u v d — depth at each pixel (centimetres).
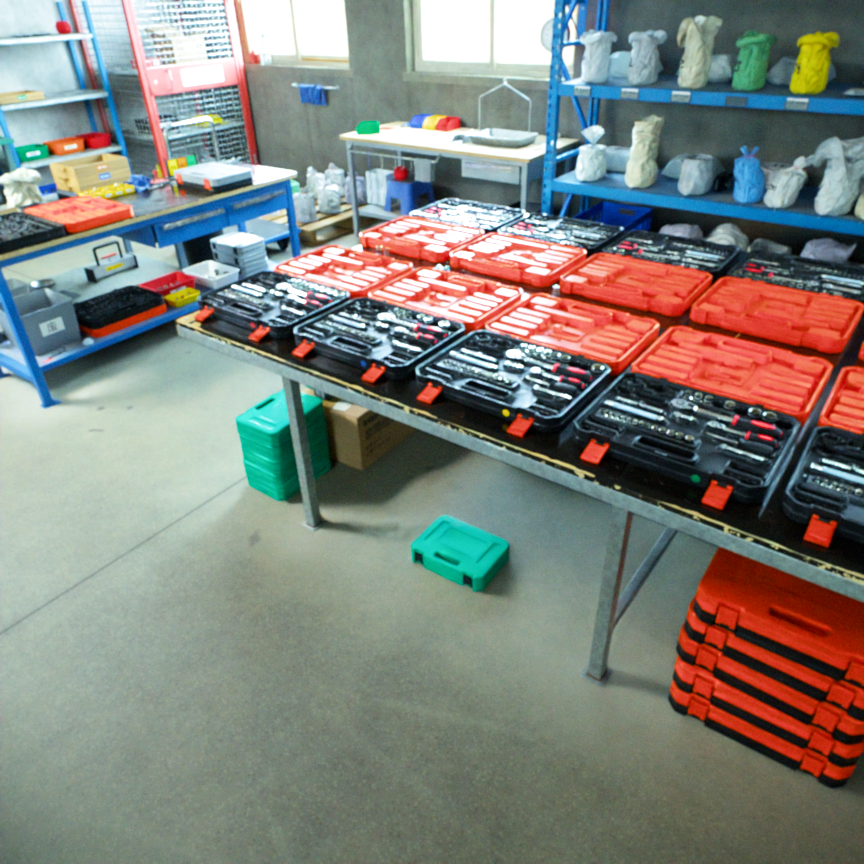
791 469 150.0
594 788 167.7
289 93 602.2
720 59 367.7
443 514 255.6
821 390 174.2
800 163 344.0
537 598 219.6
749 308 217.6
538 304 220.5
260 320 214.5
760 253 255.7
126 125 627.8
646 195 386.3
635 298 222.7
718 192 384.6
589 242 269.8
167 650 206.1
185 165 402.2
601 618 180.6
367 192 545.0
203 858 156.5
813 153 388.5
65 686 196.4
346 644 206.3
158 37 583.4
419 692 191.6
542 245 268.7
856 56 357.4
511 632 208.5
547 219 298.7
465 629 209.9
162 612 218.8
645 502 144.3
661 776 169.7
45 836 161.5
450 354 191.5
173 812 165.4
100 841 160.2
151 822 163.6
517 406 166.6
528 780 169.8
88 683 197.0
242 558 238.6
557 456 156.4
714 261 249.1
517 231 281.4
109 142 587.0
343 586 226.2
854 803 163.0
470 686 192.8
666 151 435.6
